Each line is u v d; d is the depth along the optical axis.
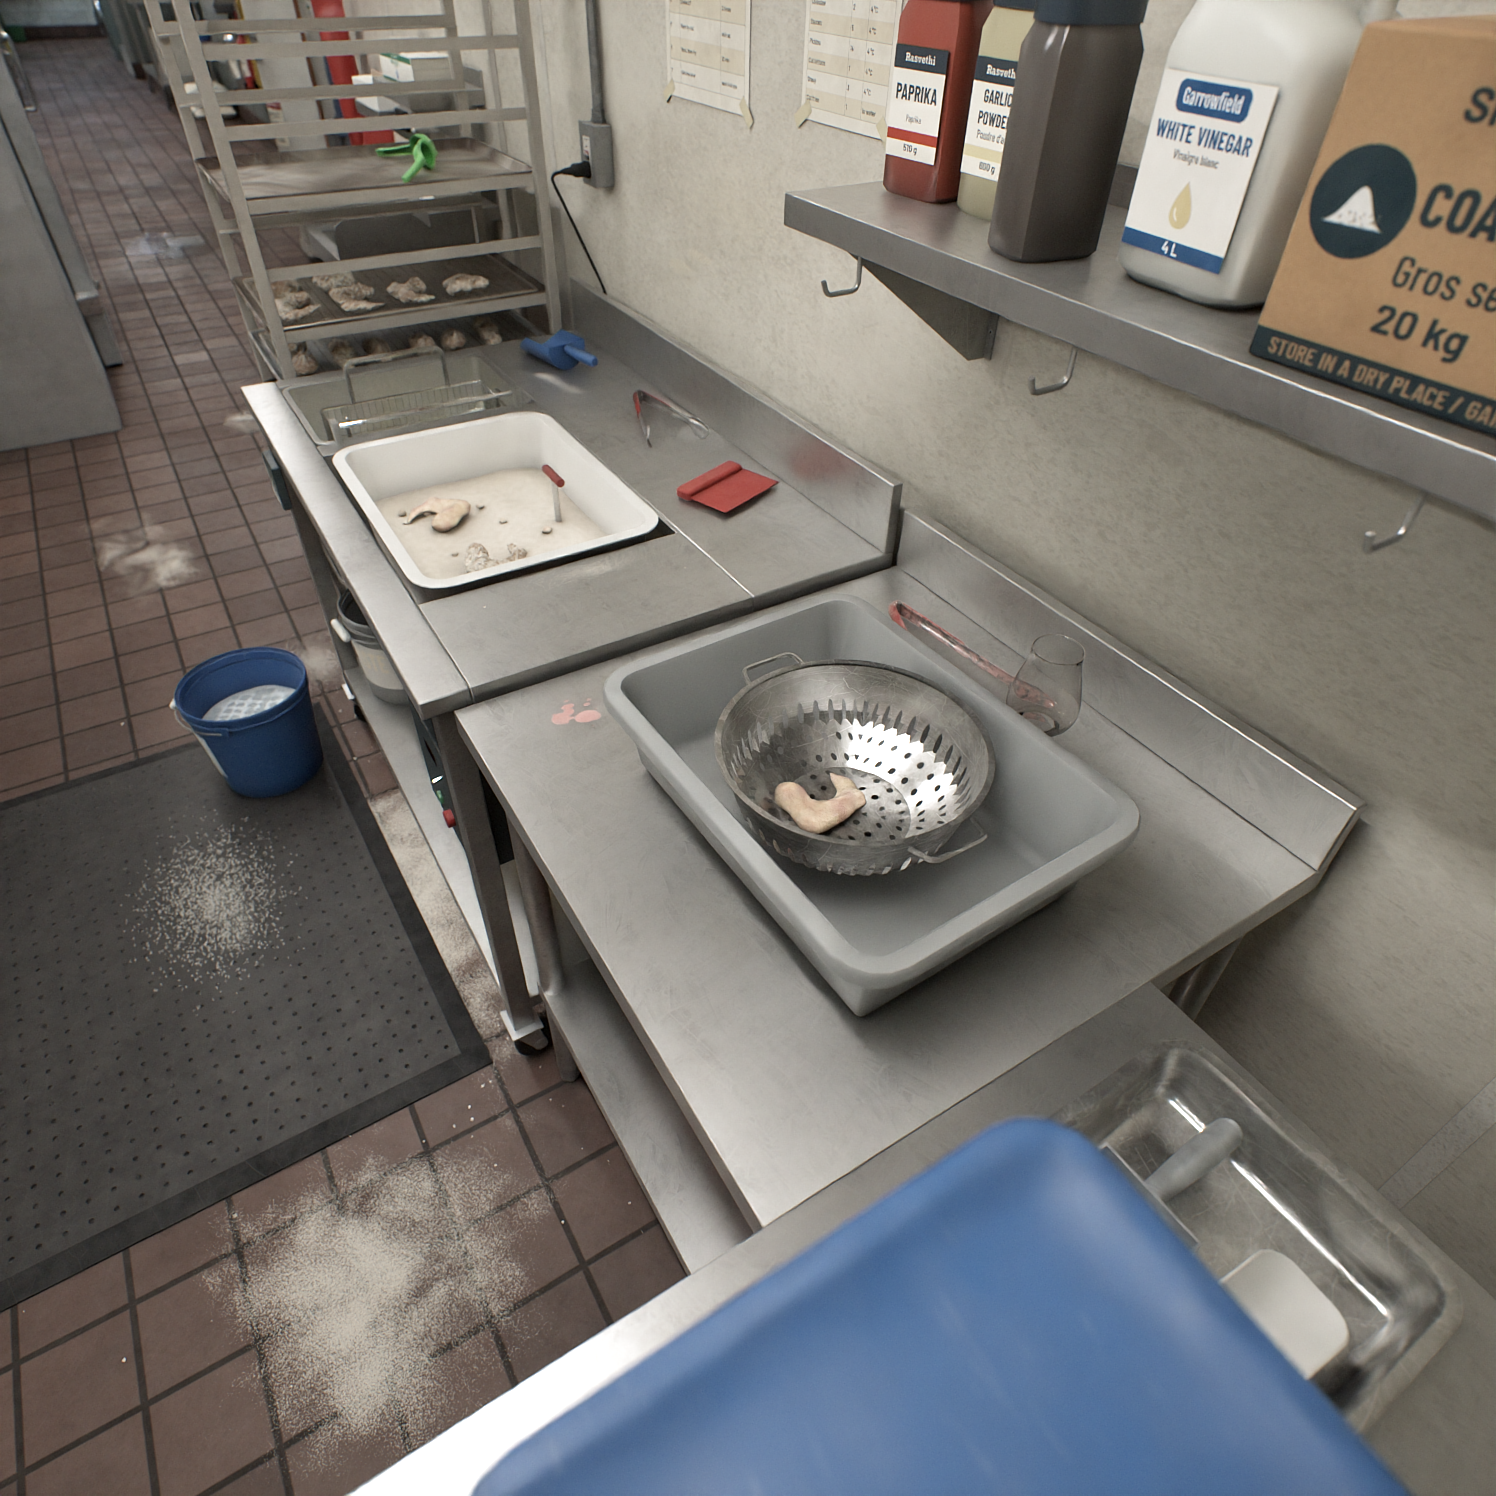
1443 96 0.564
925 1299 0.370
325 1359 1.475
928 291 1.195
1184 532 1.133
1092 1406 0.344
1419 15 0.782
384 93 2.299
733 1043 0.897
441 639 1.340
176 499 3.538
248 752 2.251
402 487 1.841
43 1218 1.612
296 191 2.053
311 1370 1.463
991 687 1.315
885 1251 0.381
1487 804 0.942
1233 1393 0.348
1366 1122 1.192
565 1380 0.690
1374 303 0.632
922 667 1.151
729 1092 0.860
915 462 1.506
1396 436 0.627
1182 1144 0.829
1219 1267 0.754
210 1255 1.584
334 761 2.478
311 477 1.702
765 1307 0.363
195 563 3.206
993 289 0.874
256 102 2.169
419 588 1.524
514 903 1.899
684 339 2.007
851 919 1.005
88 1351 1.477
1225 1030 1.344
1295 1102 1.279
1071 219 0.866
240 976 1.979
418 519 1.779
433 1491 0.641
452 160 2.326
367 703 2.358
